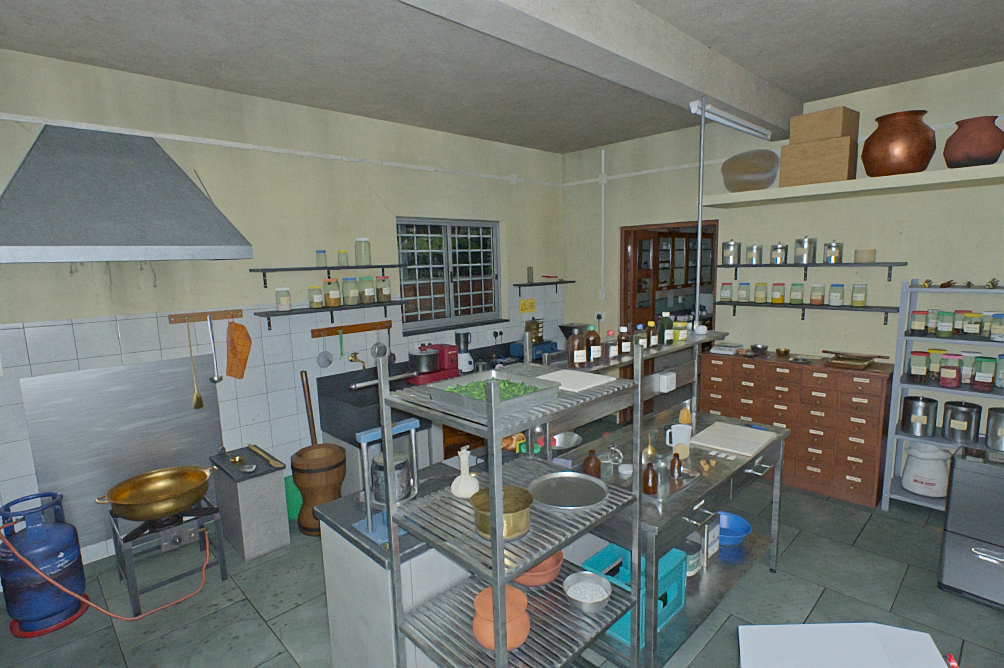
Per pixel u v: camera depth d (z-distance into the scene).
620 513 1.960
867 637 1.201
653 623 1.943
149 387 3.205
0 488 2.776
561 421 2.267
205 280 3.373
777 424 4.040
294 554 3.278
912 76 3.448
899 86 3.582
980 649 2.352
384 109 3.862
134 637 2.577
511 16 1.901
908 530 3.360
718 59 2.954
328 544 2.091
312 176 3.802
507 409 1.390
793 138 3.710
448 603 1.852
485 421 1.344
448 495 1.817
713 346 4.803
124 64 2.881
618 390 1.653
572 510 1.687
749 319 4.501
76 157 2.558
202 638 2.558
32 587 2.563
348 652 2.084
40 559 2.568
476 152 4.863
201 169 3.300
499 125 4.415
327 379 4.002
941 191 3.494
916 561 3.026
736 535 2.959
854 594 2.751
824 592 2.773
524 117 4.187
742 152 4.001
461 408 1.468
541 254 5.627
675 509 1.978
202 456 3.450
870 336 3.885
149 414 3.218
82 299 2.946
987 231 3.358
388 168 4.232
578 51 2.241
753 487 4.034
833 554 3.118
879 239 3.771
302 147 3.732
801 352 4.238
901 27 2.679
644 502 2.041
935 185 3.233
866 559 3.058
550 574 1.900
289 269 3.529
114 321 3.056
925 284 3.336
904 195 3.637
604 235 5.456
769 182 4.049
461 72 3.146
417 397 1.607
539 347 5.115
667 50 2.567
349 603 2.015
